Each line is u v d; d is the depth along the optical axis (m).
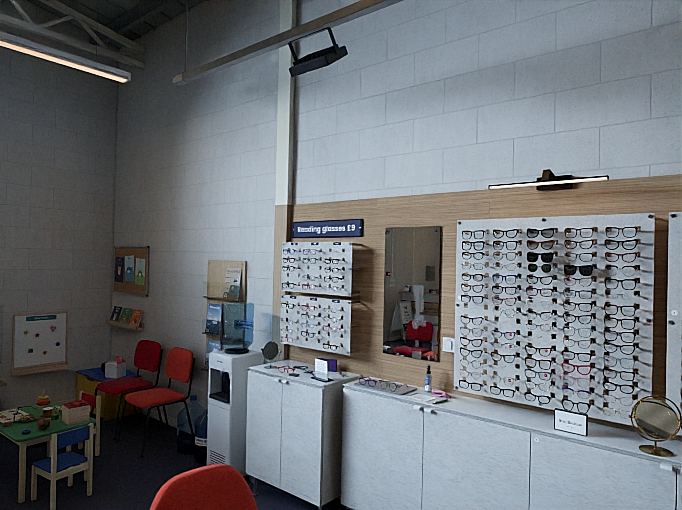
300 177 3.876
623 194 2.410
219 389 3.960
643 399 2.234
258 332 4.157
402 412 2.853
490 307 2.711
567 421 2.329
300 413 3.214
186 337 4.846
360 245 3.444
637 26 2.401
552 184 2.599
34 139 5.202
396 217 3.265
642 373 2.239
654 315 2.315
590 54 2.536
